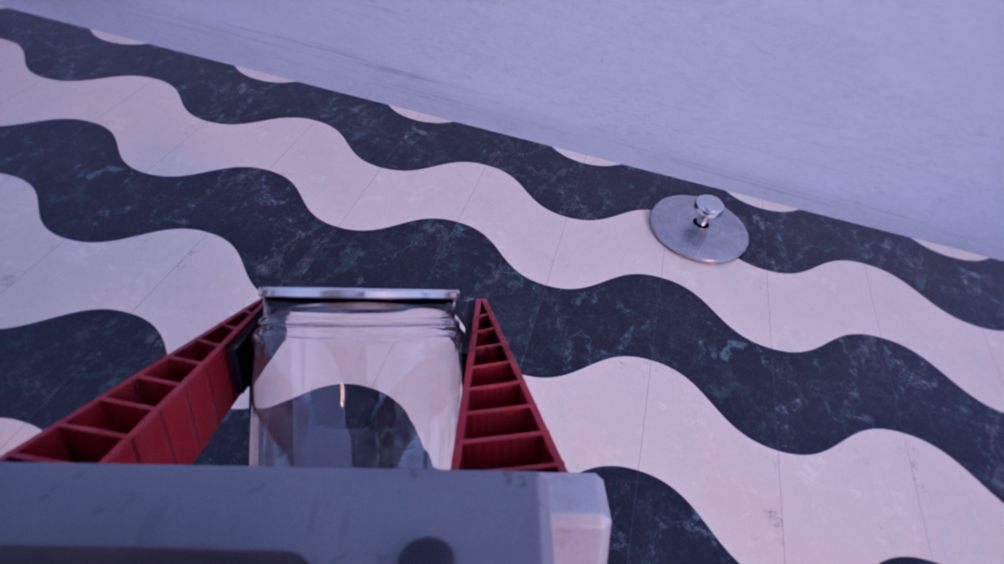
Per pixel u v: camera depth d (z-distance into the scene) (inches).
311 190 19.09
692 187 21.57
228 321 6.44
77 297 15.22
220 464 12.68
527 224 19.14
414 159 20.84
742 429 14.74
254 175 19.28
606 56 22.40
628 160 25.15
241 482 3.01
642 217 20.05
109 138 19.74
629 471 13.63
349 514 2.81
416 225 18.51
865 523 13.41
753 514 13.25
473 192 19.95
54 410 13.08
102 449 4.59
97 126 20.11
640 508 13.05
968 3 18.00
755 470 14.01
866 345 17.17
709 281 18.27
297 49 26.29
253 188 18.84
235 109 21.69
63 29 24.19
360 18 24.35
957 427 15.53
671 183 21.59
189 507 2.85
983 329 18.18
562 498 3.71
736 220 20.09
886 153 21.76
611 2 21.03
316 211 18.44
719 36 20.73
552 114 24.73
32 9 29.29
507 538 2.68
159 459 4.83
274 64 27.21
